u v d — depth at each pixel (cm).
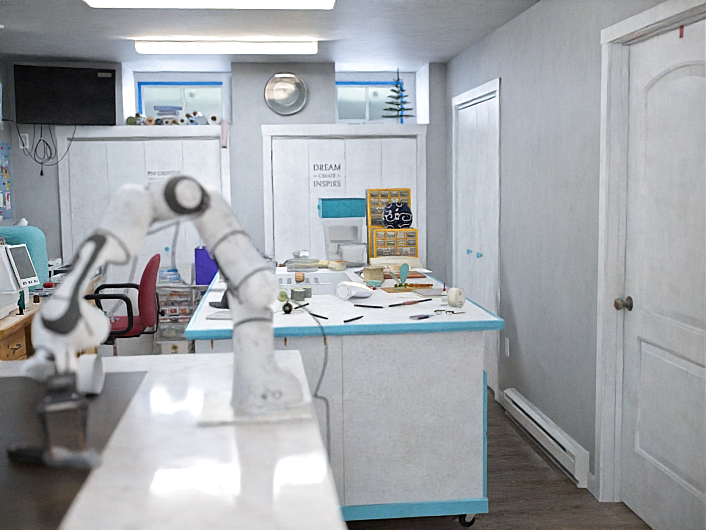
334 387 334.4
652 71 335.1
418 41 574.8
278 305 382.7
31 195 660.8
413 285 431.6
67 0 428.9
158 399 242.8
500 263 536.2
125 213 202.1
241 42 560.8
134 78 719.4
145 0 404.1
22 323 434.8
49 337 195.1
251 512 159.9
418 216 694.1
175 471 182.9
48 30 514.0
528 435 472.1
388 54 634.4
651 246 340.1
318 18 486.6
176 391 251.6
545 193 445.2
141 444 201.8
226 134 658.3
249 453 194.2
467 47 604.8
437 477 342.9
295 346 331.0
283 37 551.1
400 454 340.2
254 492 170.1
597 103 372.0
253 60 657.3
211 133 668.8
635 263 355.1
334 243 556.4
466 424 341.9
